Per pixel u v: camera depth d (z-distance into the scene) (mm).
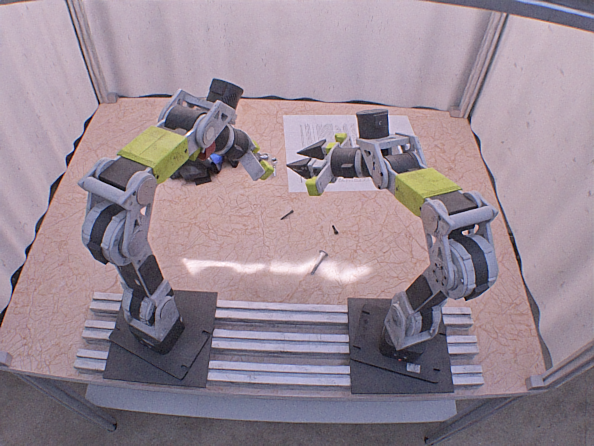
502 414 1480
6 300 885
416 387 773
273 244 1020
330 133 1269
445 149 1248
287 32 1177
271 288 948
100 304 863
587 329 733
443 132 1296
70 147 1187
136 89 1338
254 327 890
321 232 1046
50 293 916
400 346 732
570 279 811
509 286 964
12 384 1482
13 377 1500
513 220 1055
